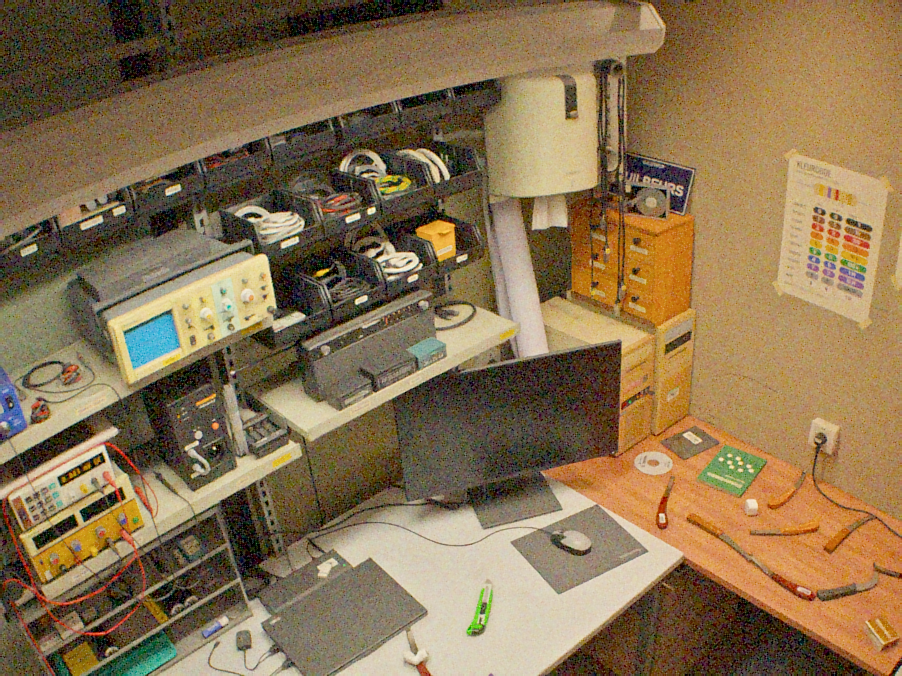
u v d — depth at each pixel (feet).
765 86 6.409
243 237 5.418
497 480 7.564
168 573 6.112
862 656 6.259
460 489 7.491
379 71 3.481
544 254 8.842
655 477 8.234
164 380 5.332
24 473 4.504
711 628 8.808
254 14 4.966
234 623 6.748
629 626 8.346
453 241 6.665
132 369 4.492
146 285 4.586
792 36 5.944
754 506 7.637
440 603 6.942
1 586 5.116
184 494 5.496
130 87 3.064
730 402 8.564
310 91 3.290
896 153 5.832
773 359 7.879
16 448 4.231
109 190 2.916
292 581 7.028
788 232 7.037
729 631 9.602
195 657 6.514
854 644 6.368
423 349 6.465
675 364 8.415
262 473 5.714
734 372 8.333
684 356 8.478
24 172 2.578
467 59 3.793
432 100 5.905
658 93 7.274
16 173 2.560
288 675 6.362
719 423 8.818
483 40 3.838
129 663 6.328
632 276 7.853
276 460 5.756
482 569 7.242
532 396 7.146
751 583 7.012
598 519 7.672
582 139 6.242
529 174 6.373
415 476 7.250
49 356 5.033
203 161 4.667
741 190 7.188
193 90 2.985
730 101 6.755
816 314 7.249
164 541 5.897
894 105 5.619
